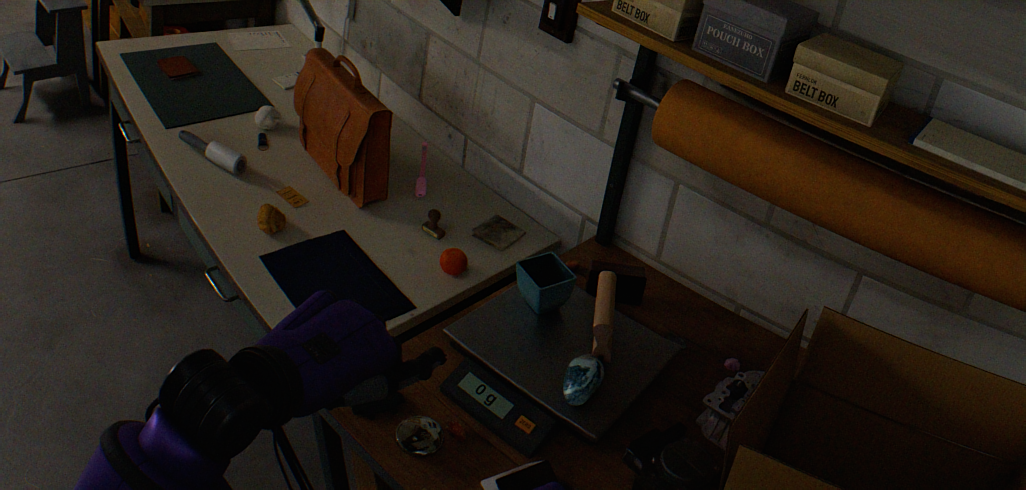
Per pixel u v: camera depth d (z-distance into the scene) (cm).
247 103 129.3
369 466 62.7
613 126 139.4
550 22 138.6
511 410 80.2
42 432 63.2
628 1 110.2
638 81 127.1
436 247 121.4
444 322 94.2
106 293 106.9
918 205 103.6
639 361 101.2
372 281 101.7
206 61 134.1
